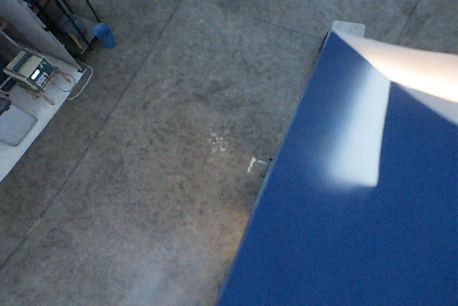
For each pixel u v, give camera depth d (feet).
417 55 3.587
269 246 2.861
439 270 2.360
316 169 3.047
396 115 2.956
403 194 2.646
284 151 3.260
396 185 2.698
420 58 3.547
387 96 3.081
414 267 2.410
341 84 3.381
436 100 2.975
